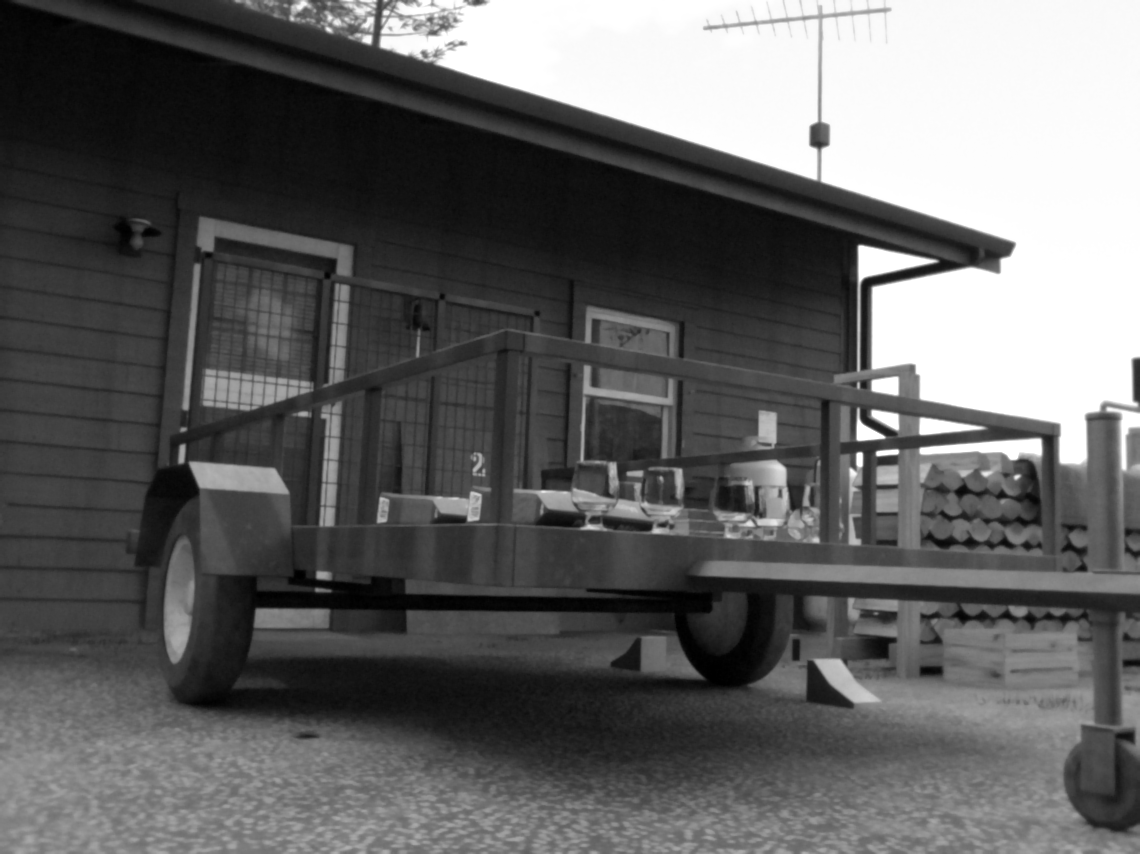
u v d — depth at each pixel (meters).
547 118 5.369
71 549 5.015
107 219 5.221
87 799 1.710
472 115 5.231
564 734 2.573
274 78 5.728
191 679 2.696
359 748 2.274
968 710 3.318
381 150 6.034
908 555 2.373
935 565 2.418
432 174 6.188
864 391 2.339
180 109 5.446
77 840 1.471
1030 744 2.675
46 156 5.091
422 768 2.089
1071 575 1.707
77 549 5.029
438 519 2.575
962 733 2.826
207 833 1.542
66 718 2.483
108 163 5.243
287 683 3.332
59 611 4.965
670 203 7.125
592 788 1.968
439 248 6.175
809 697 3.415
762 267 7.524
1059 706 3.502
